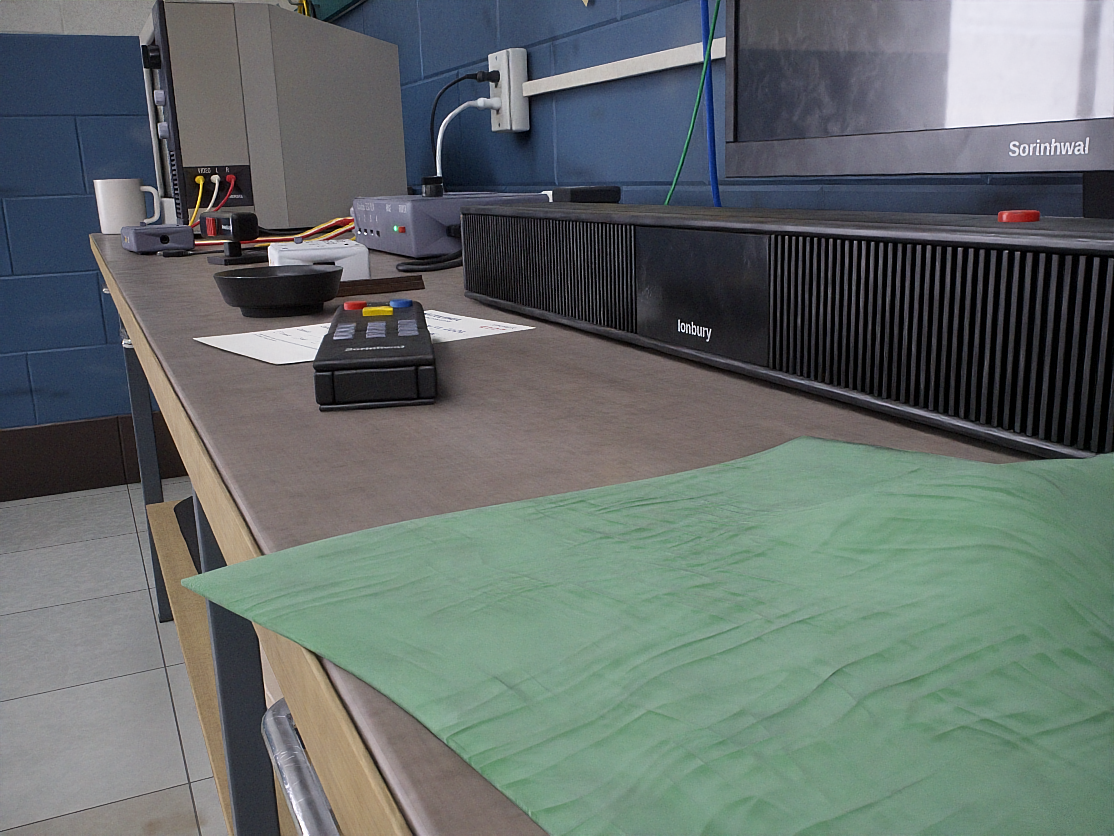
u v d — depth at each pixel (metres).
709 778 0.140
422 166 2.066
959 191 0.833
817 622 0.186
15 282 2.708
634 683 0.167
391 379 0.375
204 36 1.492
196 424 0.365
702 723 0.154
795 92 0.655
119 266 1.075
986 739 0.148
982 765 0.141
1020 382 0.280
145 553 2.375
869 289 0.329
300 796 0.259
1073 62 0.475
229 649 0.804
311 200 1.614
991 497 0.202
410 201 1.007
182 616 1.432
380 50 1.653
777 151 0.675
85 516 2.656
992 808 0.132
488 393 0.396
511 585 0.209
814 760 0.144
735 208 0.482
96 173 2.737
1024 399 0.281
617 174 1.344
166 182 1.810
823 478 0.270
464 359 0.470
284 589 0.209
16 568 2.308
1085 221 0.308
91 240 1.707
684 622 0.189
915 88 0.564
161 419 2.931
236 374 0.452
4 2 2.574
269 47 1.533
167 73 1.482
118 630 1.969
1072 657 0.165
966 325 0.295
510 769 0.144
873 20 0.585
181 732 1.596
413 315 0.475
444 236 1.024
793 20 0.648
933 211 0.860
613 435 0.327
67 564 2.322
